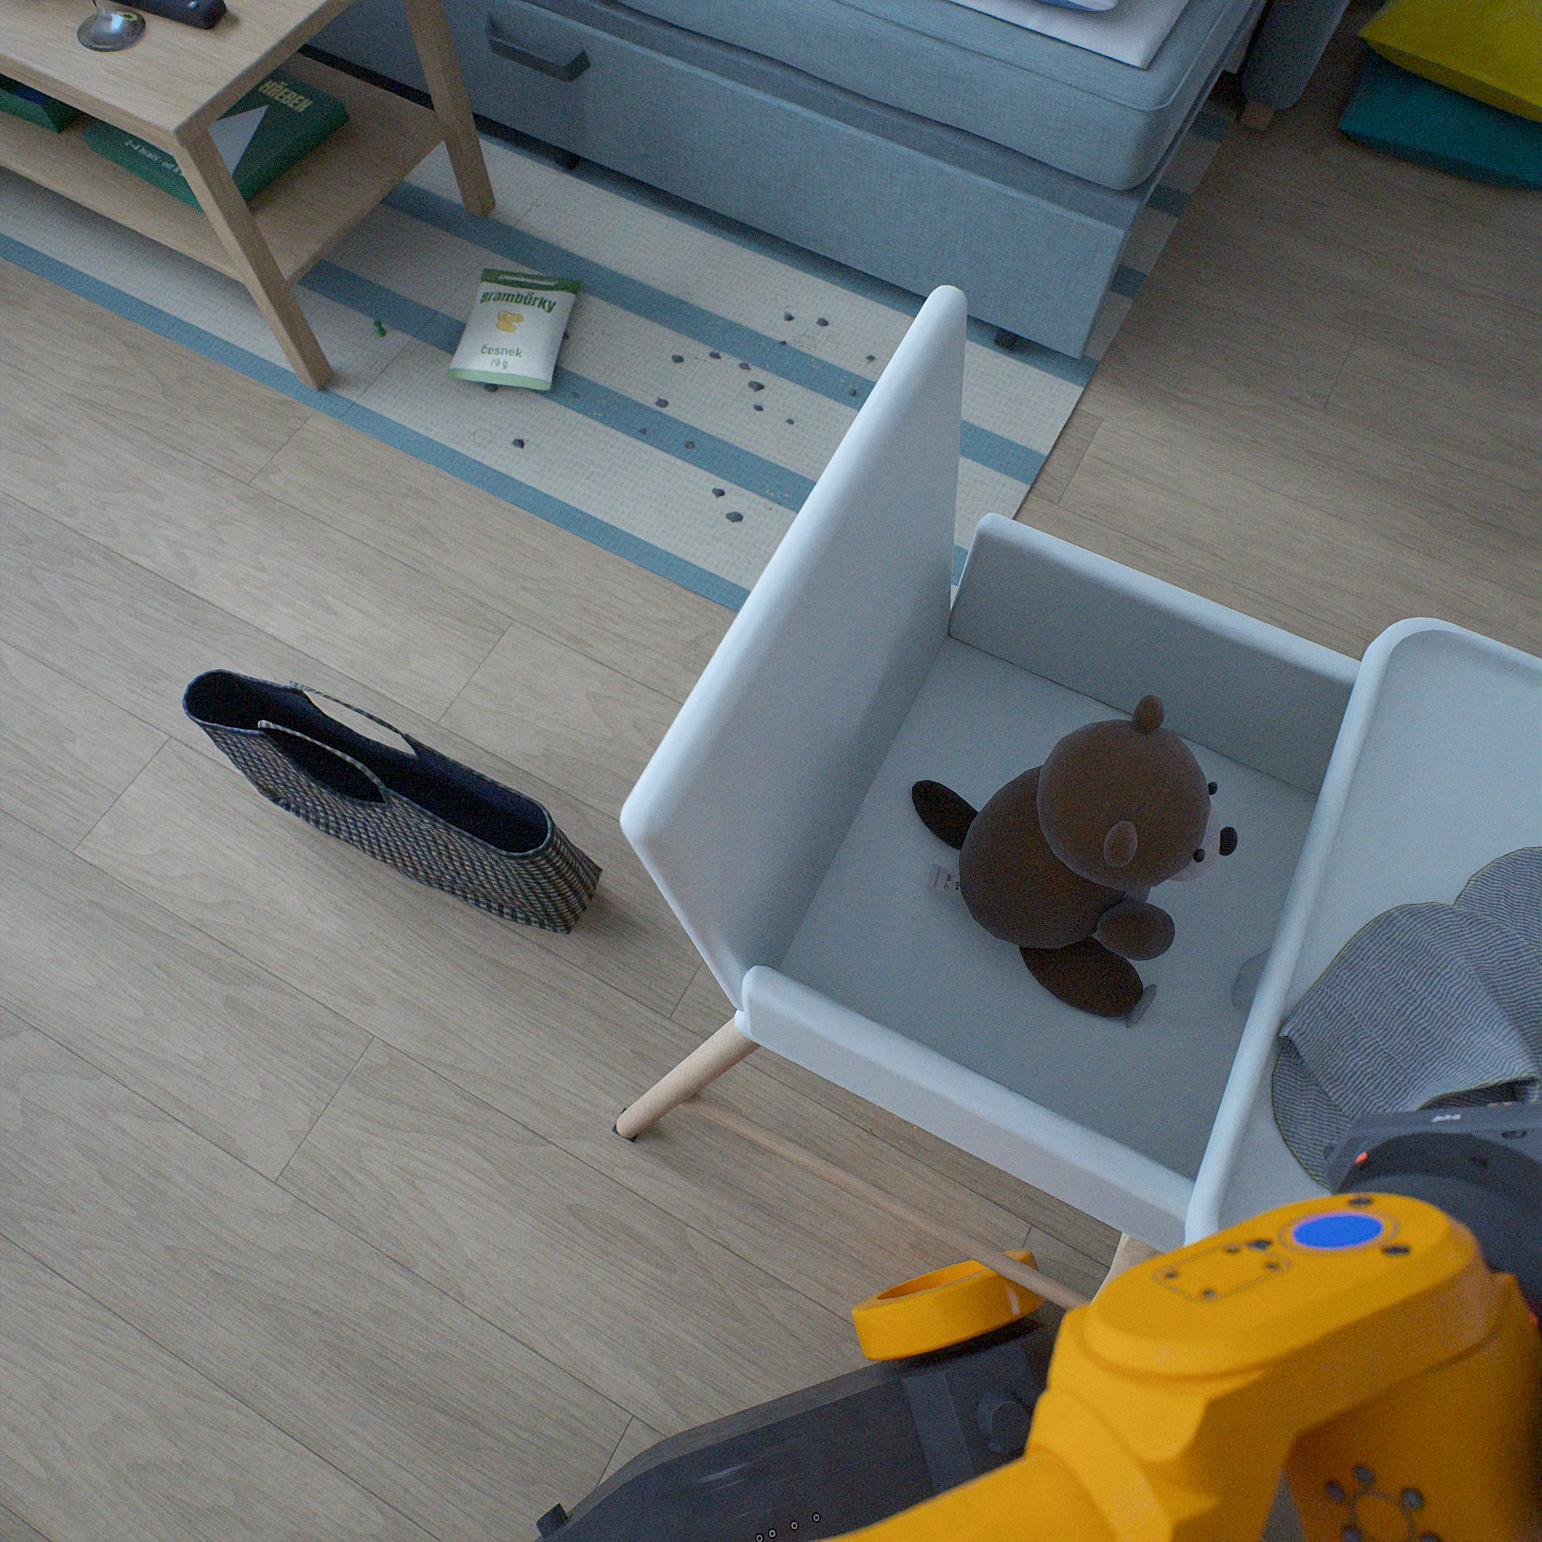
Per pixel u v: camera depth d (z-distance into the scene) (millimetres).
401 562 1550
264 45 1308
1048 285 1574
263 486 1599
